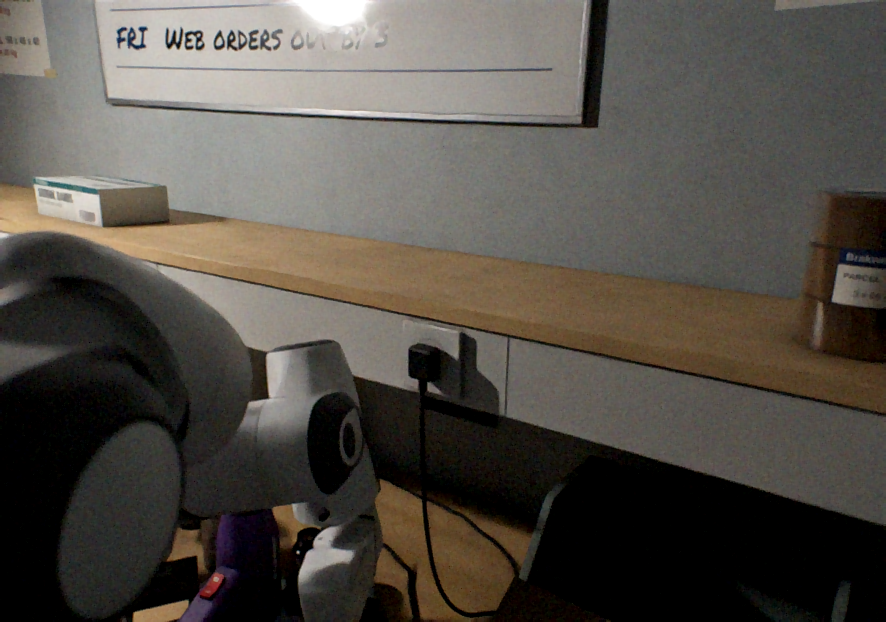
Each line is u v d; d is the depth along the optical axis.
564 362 0.792
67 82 1.688
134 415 0.278
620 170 1.032
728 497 0.922
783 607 0.910
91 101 1.658
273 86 1.341
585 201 1.069
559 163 1.079
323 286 0.961
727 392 0.703
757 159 0.935
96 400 0.270
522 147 1.107
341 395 0.705
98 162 1.693
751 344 0.736
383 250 1.180
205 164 1.503
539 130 1.086
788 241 0.935
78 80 1.666
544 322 0.793
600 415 0.781
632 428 0.764
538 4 1.037
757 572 0.918
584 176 1.062
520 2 1.051
